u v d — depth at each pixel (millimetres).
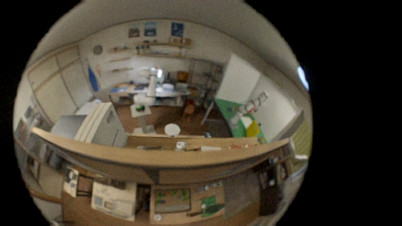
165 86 1941
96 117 209
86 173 1296
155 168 123
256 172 1333
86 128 183
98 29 797
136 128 2129
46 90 609
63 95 1157
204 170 166
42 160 483
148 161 120
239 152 128
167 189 749
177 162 120
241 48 1077
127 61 1701
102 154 119
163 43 1395
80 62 1372
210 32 1027
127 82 2167
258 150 127
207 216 527
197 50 1458
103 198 623
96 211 844
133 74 1994
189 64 1765
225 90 1461
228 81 1295
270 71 967
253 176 1287
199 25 945
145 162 118
